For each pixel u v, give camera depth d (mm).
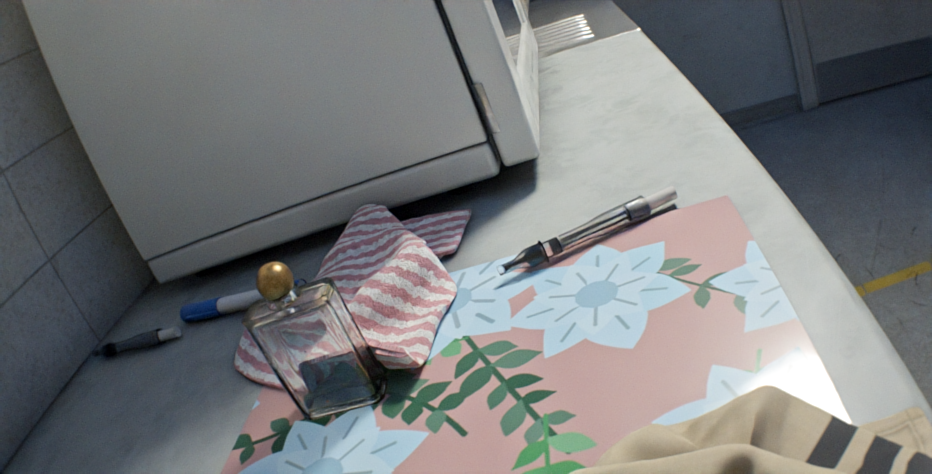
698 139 451
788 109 2542
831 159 2080
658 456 187
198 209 517
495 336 325
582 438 240
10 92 475
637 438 198
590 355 284
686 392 240
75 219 544
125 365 466
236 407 352
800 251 290
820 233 1738
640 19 2439
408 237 402
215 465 306
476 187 523
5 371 410
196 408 366
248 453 304
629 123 529
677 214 365
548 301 336
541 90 722
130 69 458
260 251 584
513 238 418
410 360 309
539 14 1288
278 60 449
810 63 2421
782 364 230
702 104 510
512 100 451
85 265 544
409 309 364
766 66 2468
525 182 495
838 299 249
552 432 249
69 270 520
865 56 2371
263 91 462
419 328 342
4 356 413
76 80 465
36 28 442
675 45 2475
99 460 345
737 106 2570
